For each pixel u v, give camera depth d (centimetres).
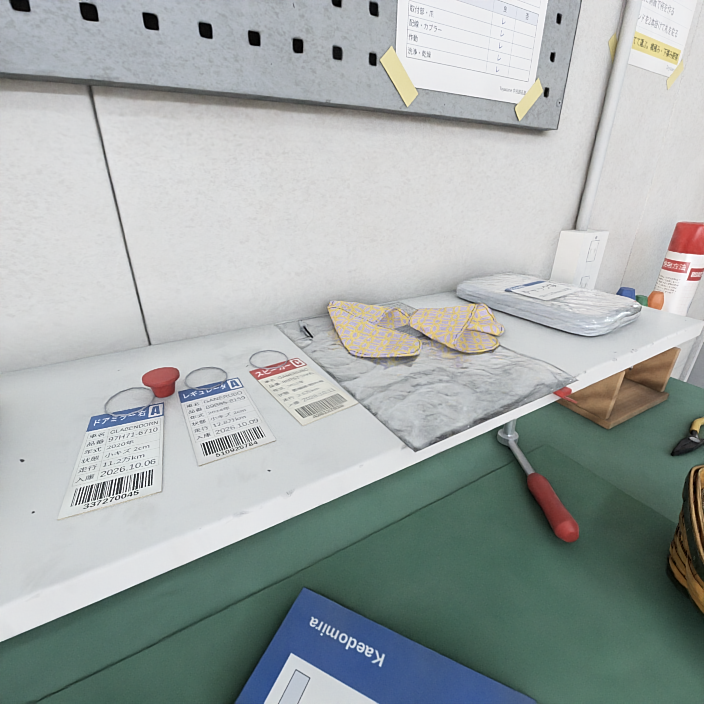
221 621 34.6
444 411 25.1
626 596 36.6
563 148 53.8
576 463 54.3
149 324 34.5
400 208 43.6
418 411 25.1
